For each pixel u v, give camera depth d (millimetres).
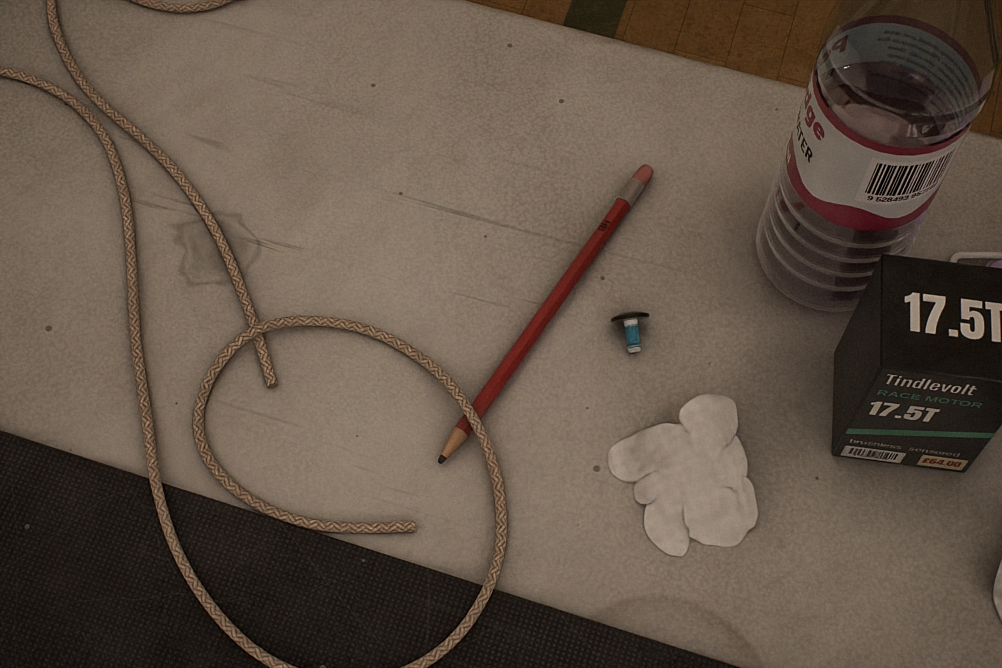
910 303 553
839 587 585
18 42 710
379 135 687
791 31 1675
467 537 593
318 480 603
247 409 618
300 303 643
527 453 611
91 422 614
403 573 581
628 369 631
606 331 639
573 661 565
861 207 571
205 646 565
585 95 701
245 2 725
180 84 700
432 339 636
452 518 597
